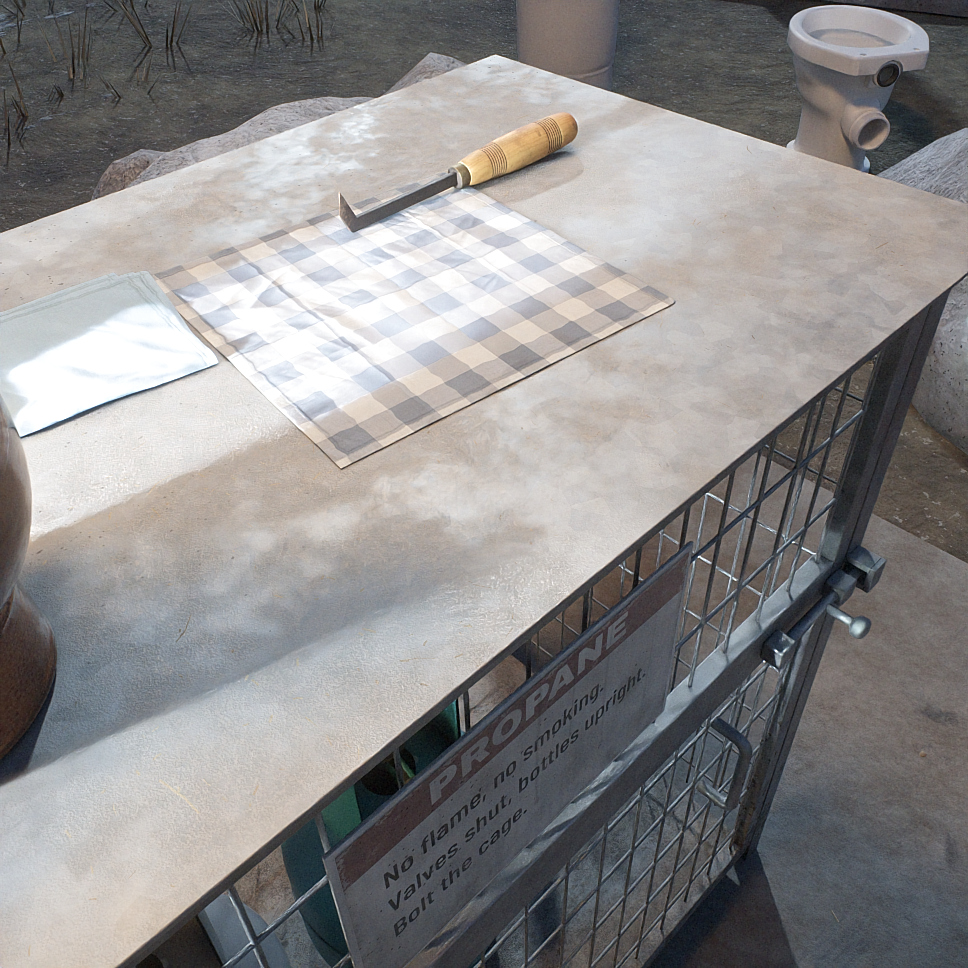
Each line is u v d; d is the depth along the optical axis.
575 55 3.258
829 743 1.500
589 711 0.626
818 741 1.503
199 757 0.395
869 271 0.667
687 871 1.303
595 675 0.603
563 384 0.579
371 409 0.564
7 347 0.615
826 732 1.514
